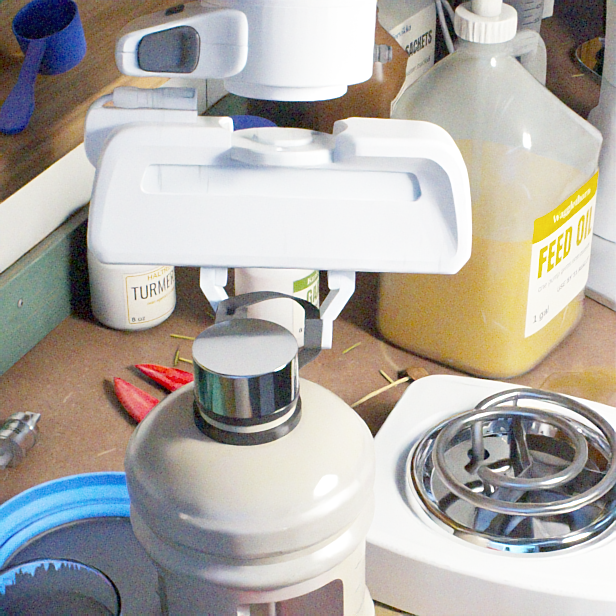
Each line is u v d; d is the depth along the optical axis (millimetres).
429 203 832
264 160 801
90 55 937
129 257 824
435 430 1144
